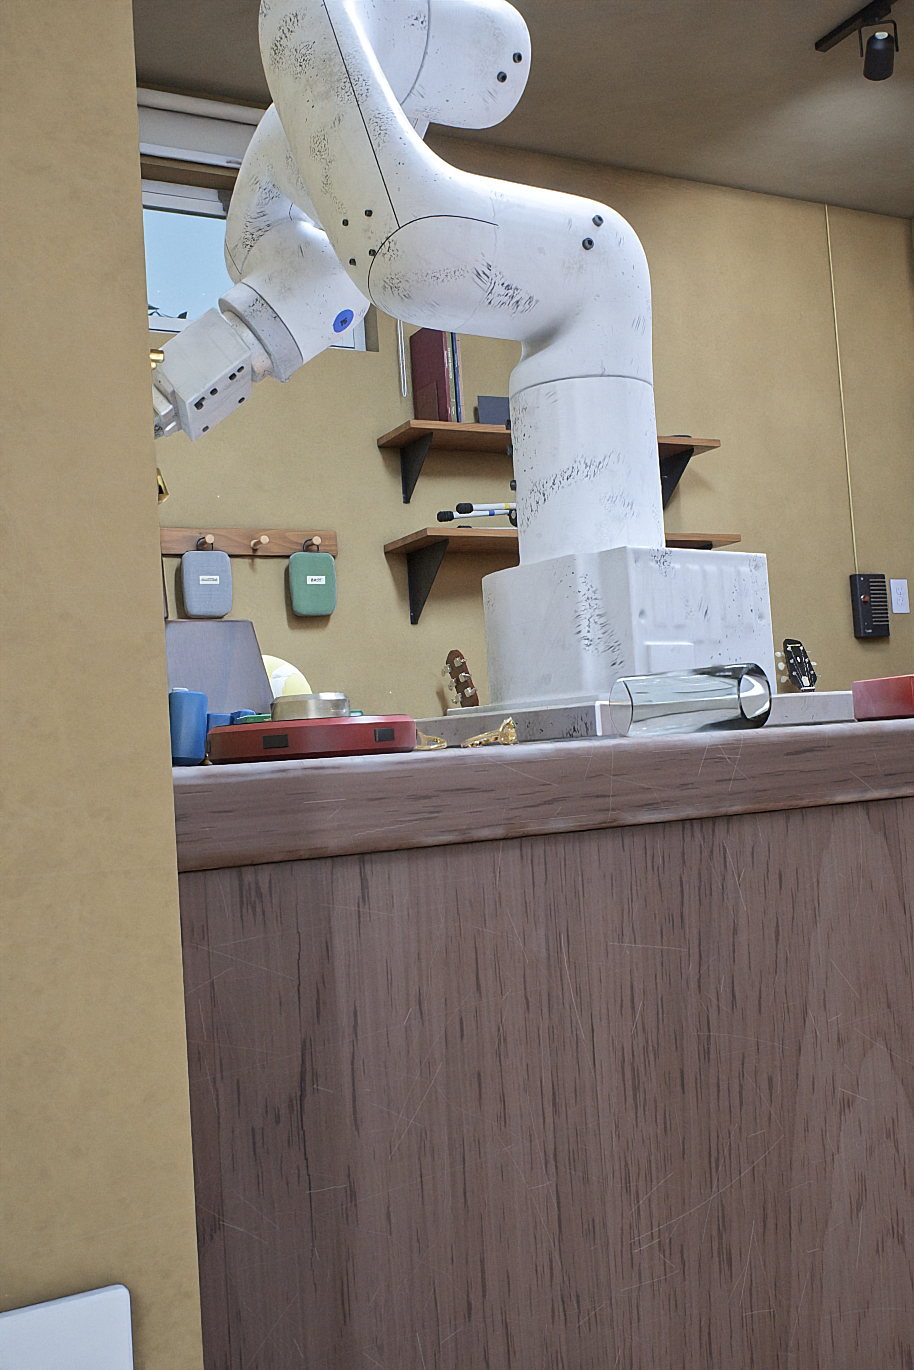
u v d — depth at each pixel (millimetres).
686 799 424
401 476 3665
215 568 3320
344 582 3560
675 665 630
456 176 652
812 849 460
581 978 412
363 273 662
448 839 384
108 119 282
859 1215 456
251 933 364
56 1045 261
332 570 3469
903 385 4615
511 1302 391
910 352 4645
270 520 3476
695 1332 420
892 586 4503
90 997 265
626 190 4118
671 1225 420
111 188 281
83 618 270
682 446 3890
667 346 4142
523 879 405
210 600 3307
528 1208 396
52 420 271
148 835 273
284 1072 365
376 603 3599
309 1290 363
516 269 662
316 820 365
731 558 668
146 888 272
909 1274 464
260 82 3453
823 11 3289
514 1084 398
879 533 4502
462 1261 385
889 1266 460
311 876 373
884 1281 459
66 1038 262
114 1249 263
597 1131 410
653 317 4126
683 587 644
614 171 4102
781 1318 437
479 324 681
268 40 738
